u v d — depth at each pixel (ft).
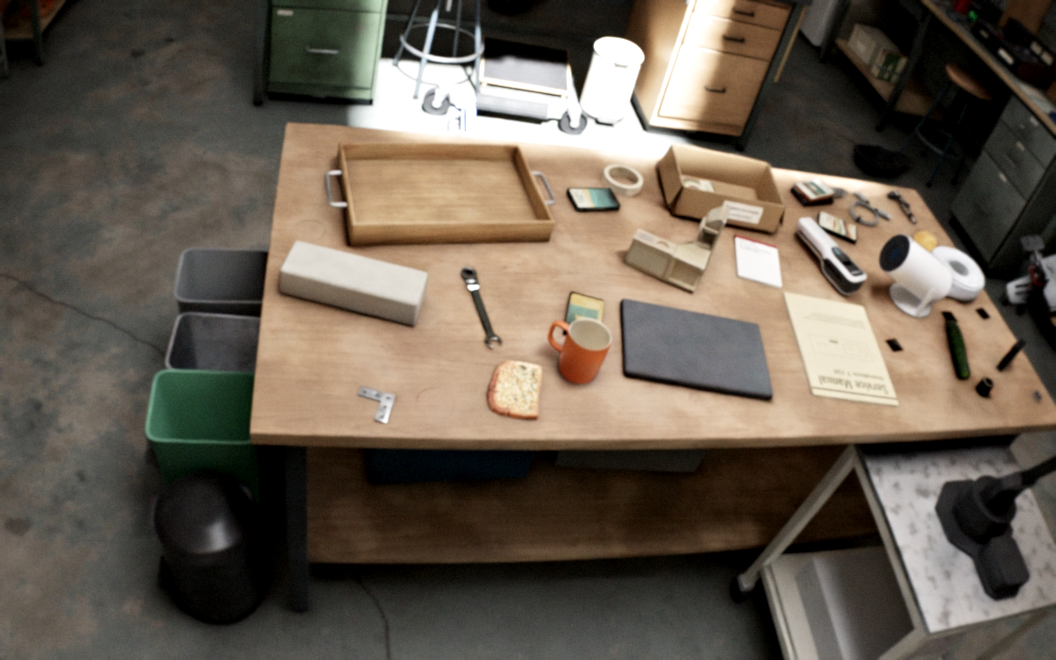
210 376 5.992
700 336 5.281
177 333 6.352
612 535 6.426
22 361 7.123
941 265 5.916
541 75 12.598
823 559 6.164
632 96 13.043
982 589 4.638
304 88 10.908
